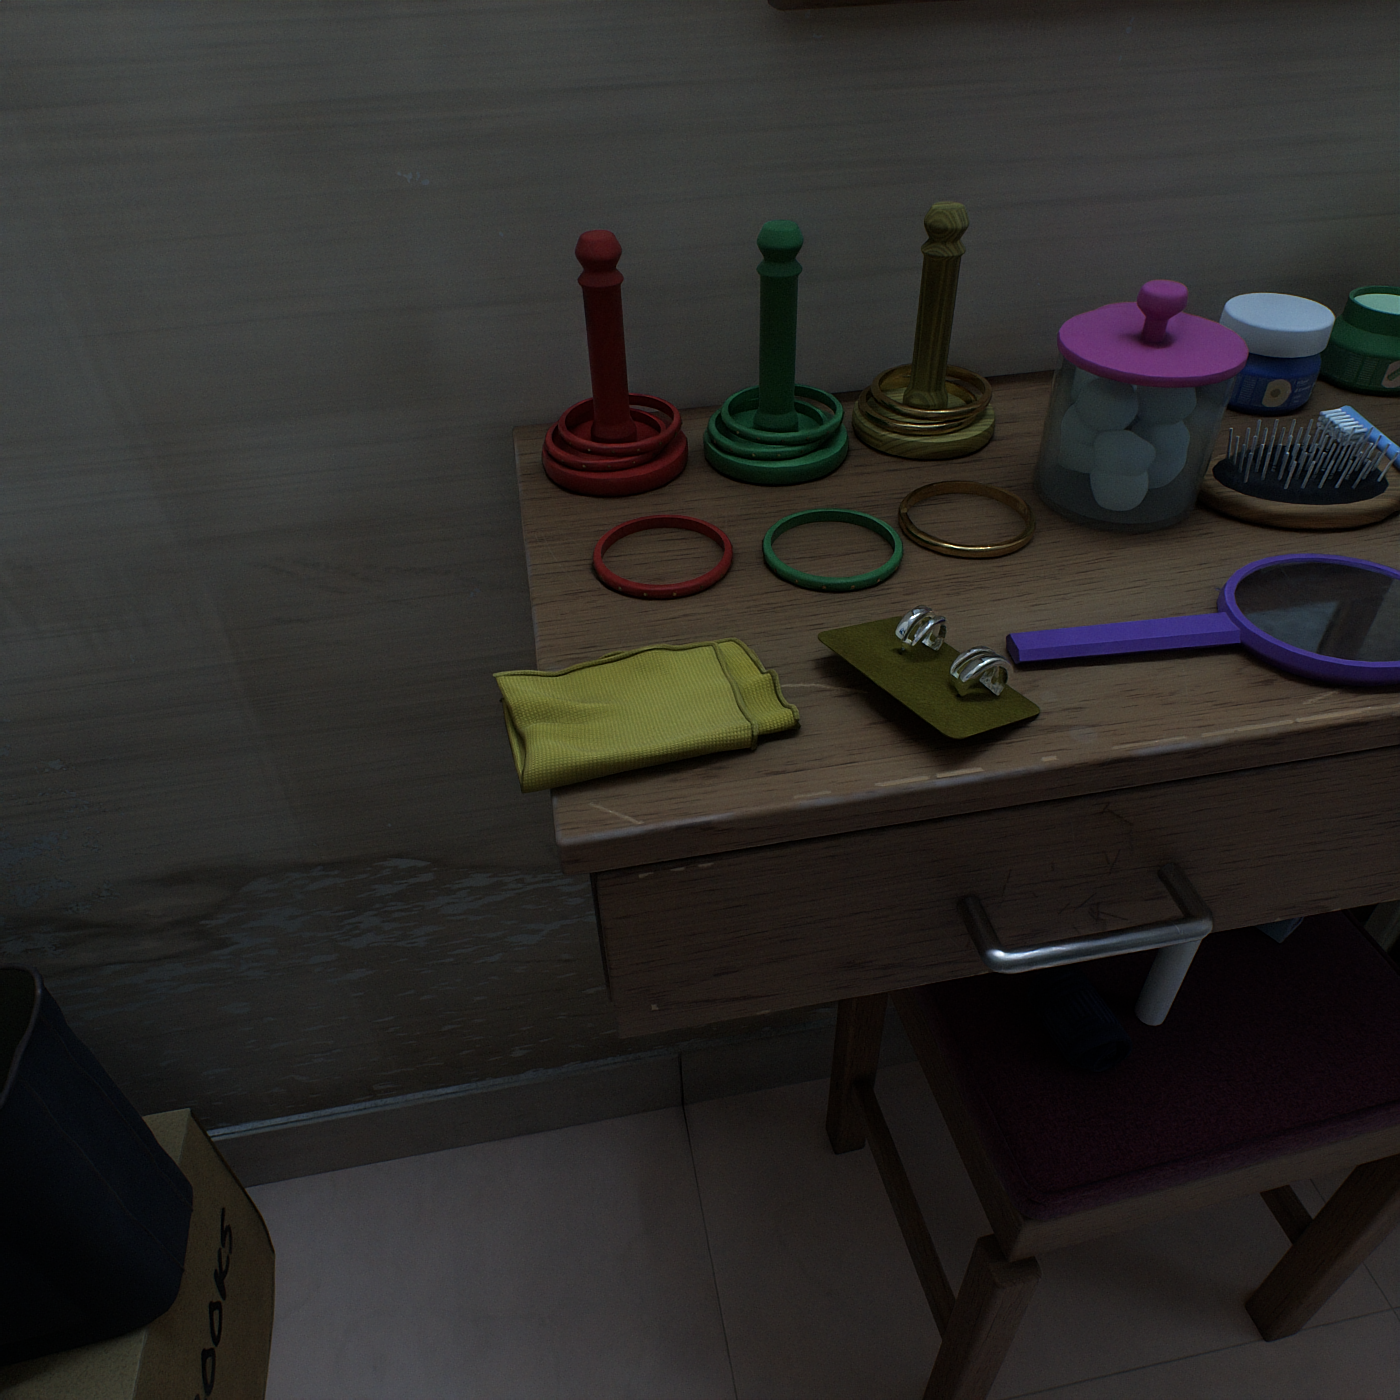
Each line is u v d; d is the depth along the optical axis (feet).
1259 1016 2.356
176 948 2.786
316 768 2.483
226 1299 2.885
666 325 1.961
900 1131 3.642
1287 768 1.378
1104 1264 3.298
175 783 2.434
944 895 1.415
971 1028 2.345
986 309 2.059
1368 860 1.557
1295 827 1.467
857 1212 3.437
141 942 2.747
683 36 1.669
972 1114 2.255
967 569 1.607
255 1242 3.176
